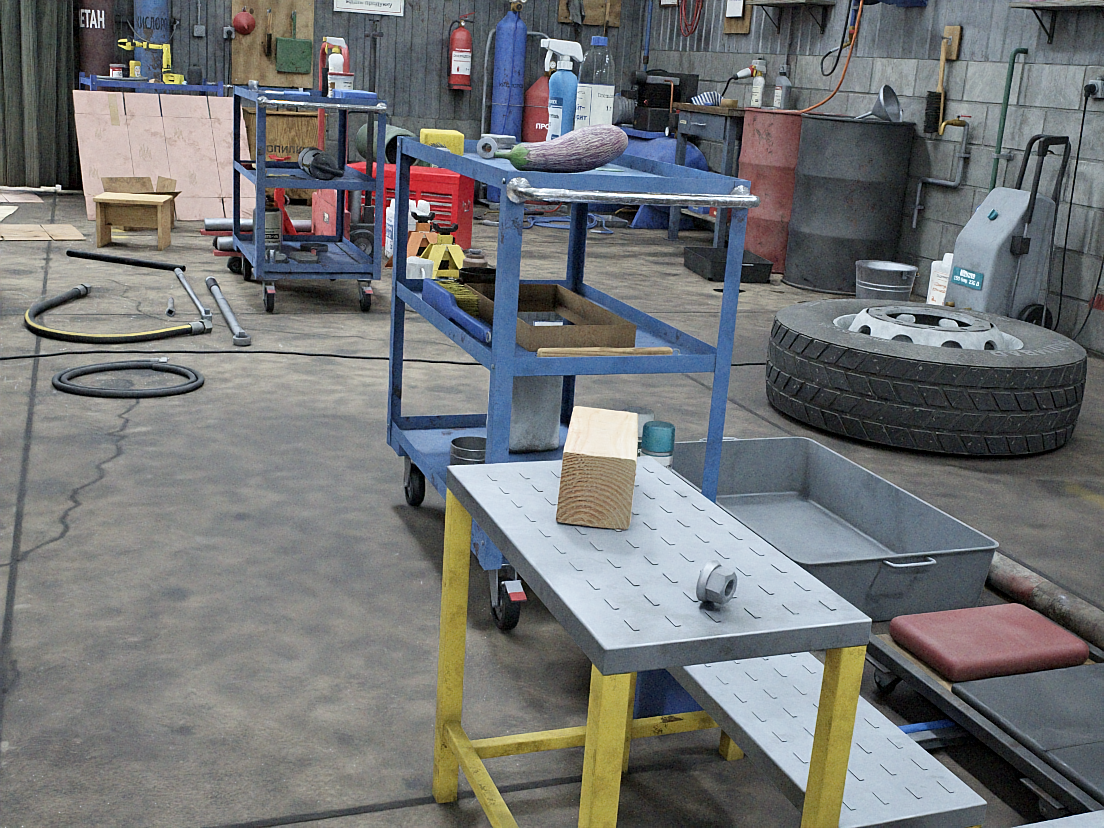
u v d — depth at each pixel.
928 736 2.011
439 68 9.041
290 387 3.881
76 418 3.414
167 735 1.889
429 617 2.356
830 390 3.705
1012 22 5.756
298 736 1.914
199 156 7.443
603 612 1.242
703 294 6.067
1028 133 5.677
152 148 7.325
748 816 1.789
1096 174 5.303
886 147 6.154
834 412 3.713
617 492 1.455
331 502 2.918
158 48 7.617
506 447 2.198
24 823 1.651
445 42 9.011
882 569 2.425
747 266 6.474
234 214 5.561
